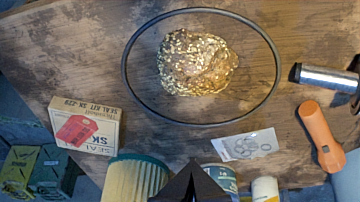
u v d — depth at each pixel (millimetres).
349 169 551
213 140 561
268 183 645
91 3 358
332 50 382
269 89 451
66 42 408
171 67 389
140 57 422
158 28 382
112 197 563
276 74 423
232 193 582
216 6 351
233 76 437
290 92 452
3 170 2156
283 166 628
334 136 533
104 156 647
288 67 414
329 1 326
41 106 528
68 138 546
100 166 686
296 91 449
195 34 378
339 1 324
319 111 442
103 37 399
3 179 2094
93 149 571
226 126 530
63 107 488
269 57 403
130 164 610
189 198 198
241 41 387
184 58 378
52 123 514
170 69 392
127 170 597
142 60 426
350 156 564
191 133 553
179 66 386
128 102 499
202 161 629
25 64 447
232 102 480
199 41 376
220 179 598
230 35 382
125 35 394
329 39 369
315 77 377
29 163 2181
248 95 465
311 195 2698
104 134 526
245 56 406
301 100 464
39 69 453
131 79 457
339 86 367
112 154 580
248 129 532
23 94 505
